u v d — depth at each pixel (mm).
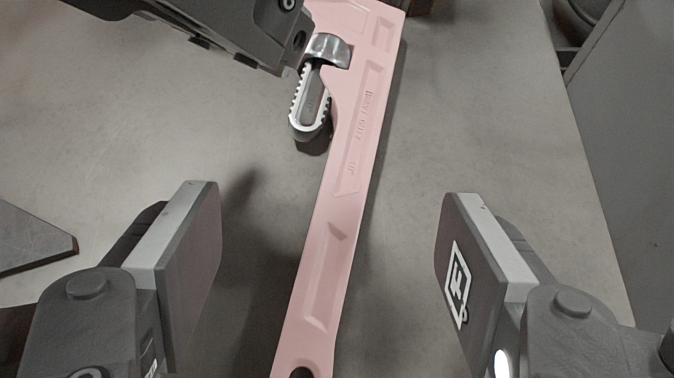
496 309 74
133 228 88
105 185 233
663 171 396
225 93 262
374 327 202
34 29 284
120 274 66
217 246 106
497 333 75
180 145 245
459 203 97
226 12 63
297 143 247
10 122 251
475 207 96
